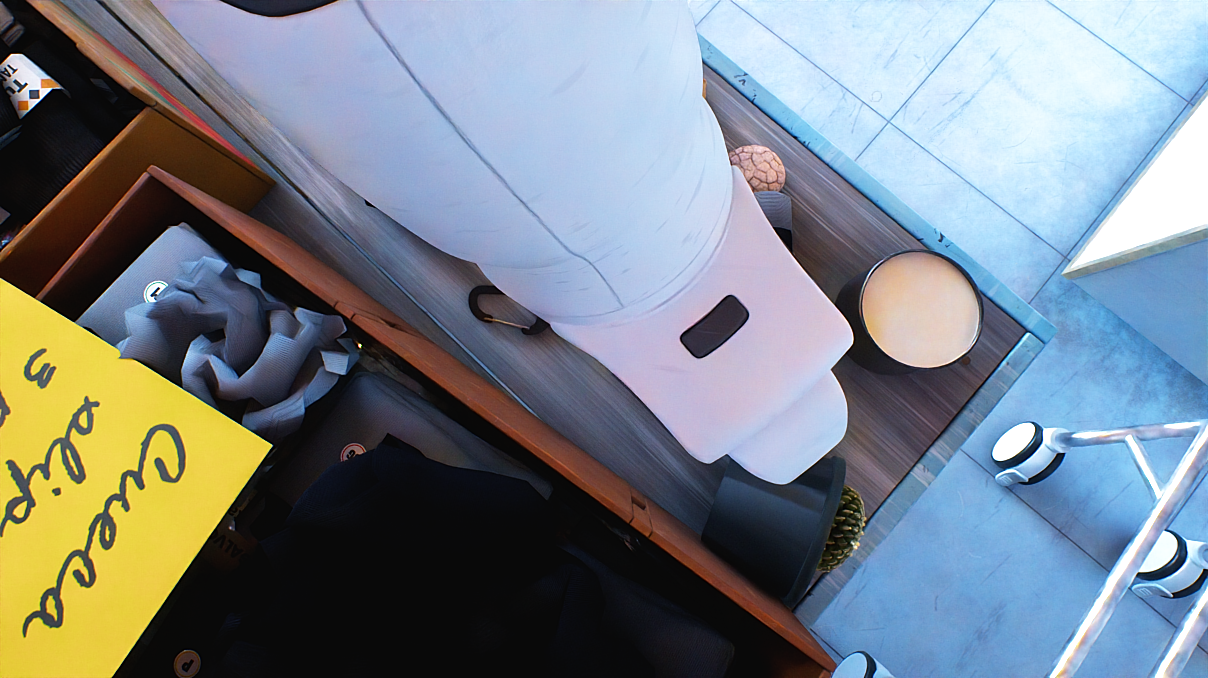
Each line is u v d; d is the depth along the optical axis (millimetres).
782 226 521
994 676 1116
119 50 596
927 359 491
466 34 85
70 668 305
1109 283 1074
